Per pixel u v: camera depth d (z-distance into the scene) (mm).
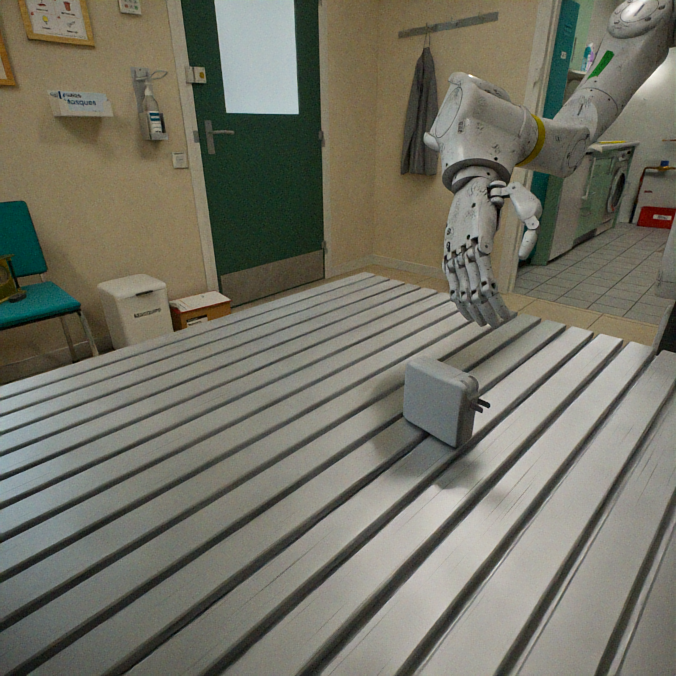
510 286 3076
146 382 607
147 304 2147
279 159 2821
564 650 288
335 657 287
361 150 3352
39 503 410
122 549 365
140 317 2140
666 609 312
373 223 3696
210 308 2454
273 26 2556
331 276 3485
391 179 3444
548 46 2491
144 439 497
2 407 556
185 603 320
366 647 291
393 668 280
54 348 2186
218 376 619
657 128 4868
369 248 3751
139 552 360
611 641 297
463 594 329
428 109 2922
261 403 555
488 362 644
